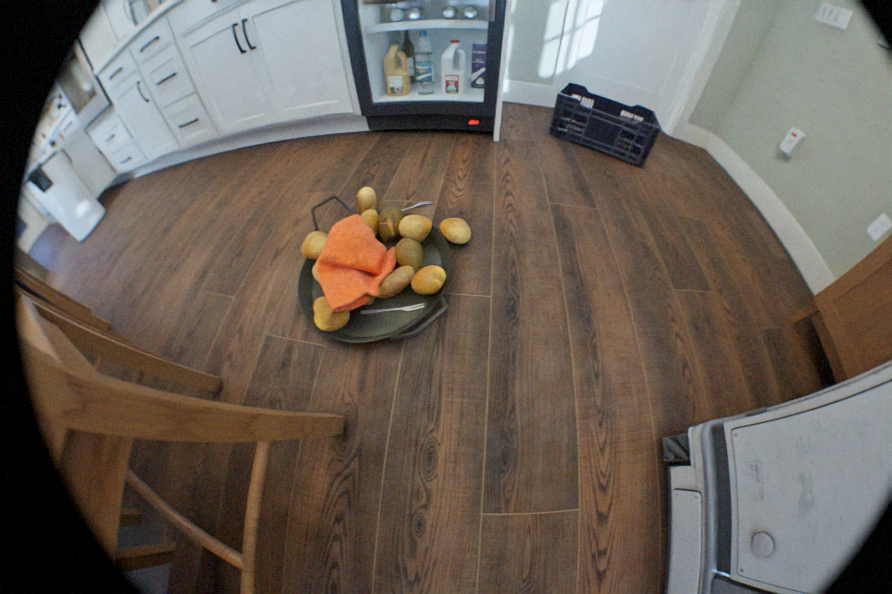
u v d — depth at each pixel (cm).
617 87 132.2
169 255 60.7
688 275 67.6
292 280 59.0
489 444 41.6
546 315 57.8
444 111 94.5
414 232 62.8
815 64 43.7
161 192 86.7
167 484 23.5
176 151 93.4
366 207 69.5
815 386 43.0
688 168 113.9
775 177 88.7
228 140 103.1
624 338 55.0
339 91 84.4
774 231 91.6
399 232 66.3
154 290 51.5
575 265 66.9
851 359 30.8
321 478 34.6
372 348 50.9
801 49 47.6
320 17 58.7
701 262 71.4
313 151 98.8
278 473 33.4
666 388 47.8
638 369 50.6
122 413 6.3
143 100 58.6
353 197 78.9
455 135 106.9
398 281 53.7
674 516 26.8
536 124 120.5
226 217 72.8
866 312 28.0
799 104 61.9
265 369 45.1
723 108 115.4
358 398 44.6
